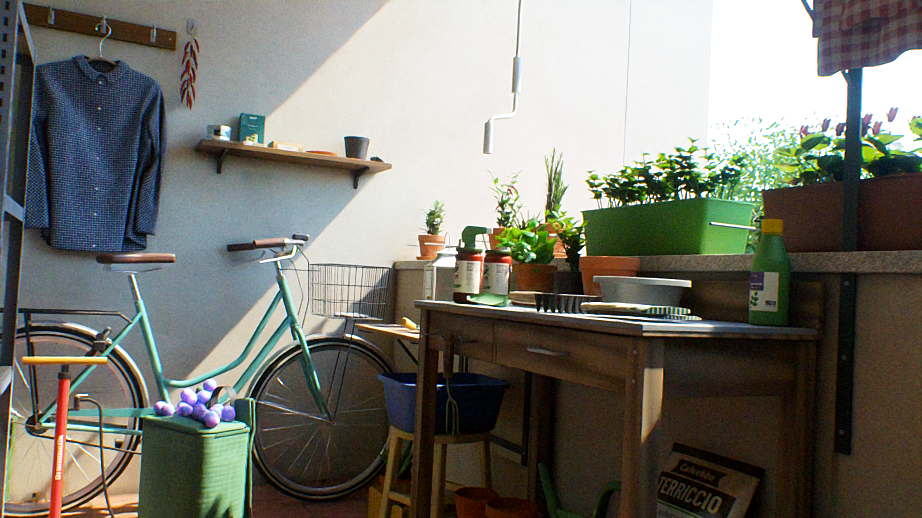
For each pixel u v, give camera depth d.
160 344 2.976
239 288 3.118
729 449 1.623
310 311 3.256
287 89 3.214
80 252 2.848
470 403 2.232
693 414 1.725
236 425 1.959
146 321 2.657
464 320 1.844
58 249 2.814
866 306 1.357
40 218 2.719
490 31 3.676
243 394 3.124
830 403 1.411
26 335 2.438
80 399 2.389
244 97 3.131
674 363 1.275
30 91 2.262
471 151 3.624
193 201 3.036
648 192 1.987
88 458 2.857
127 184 2.855
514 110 2.251
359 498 3.021
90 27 2.851
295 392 3.224
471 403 2.233
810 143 1.504
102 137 2.854
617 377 1.299
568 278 1.930
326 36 3.294
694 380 1.296
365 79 3.377
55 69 2.755
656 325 1.228
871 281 1.352
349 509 2.869
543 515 2.104
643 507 1.228
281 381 3.197
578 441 2.116
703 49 4.325
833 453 1.399
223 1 3.094
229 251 3.069
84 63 2.793
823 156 1.478
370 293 3.383
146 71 2.957
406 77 3.469
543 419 2.200
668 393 1.269
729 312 1.606
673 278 1.811
